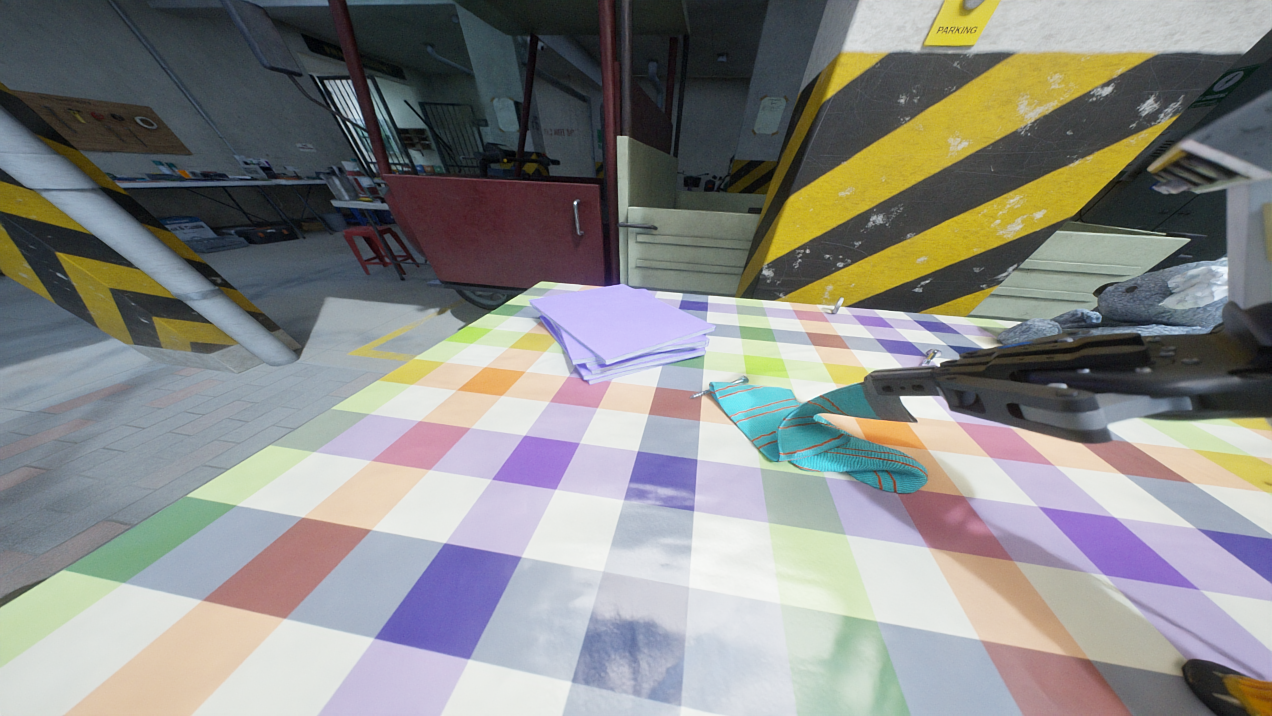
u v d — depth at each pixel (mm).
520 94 2876
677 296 627
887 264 584
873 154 466
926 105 419
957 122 426
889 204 511
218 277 1261
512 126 3074
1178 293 347
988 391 139
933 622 176
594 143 5680
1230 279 113
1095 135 415
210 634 159
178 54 3020
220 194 3443
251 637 159
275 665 151
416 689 146
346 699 142
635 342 356
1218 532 230
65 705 137
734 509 231
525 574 188
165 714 136
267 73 3615
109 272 1026
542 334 461
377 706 141
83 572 181
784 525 221
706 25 3282
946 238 536
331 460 254
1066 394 114
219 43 3244
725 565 197
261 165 3479
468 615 170
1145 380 111
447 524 213
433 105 5701
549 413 313
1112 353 124
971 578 196
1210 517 240
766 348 450
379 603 173
